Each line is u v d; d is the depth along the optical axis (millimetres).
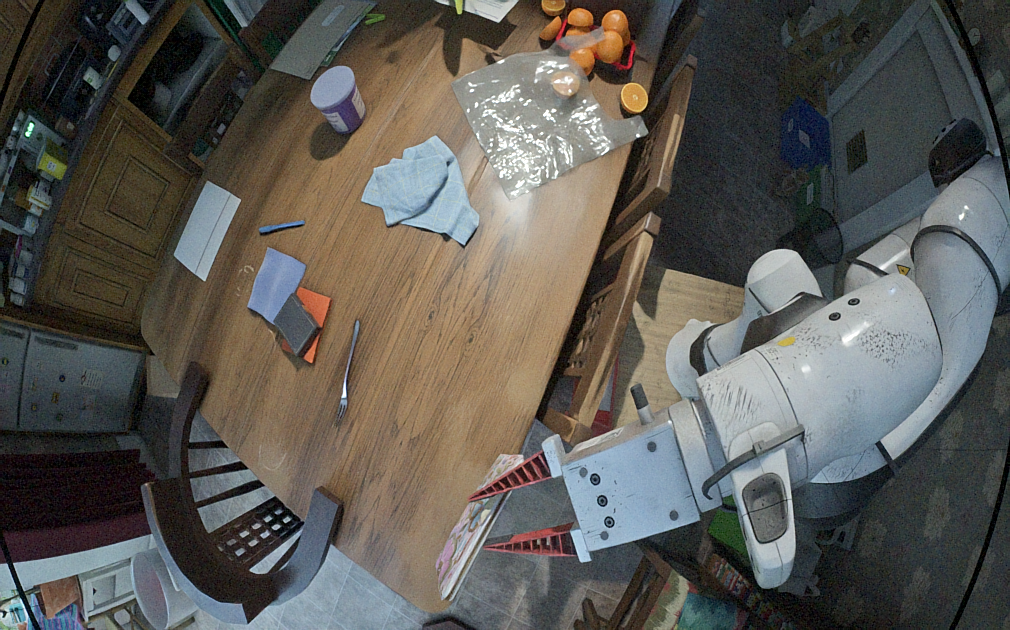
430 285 645
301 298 644
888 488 683
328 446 598
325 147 725
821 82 1368
